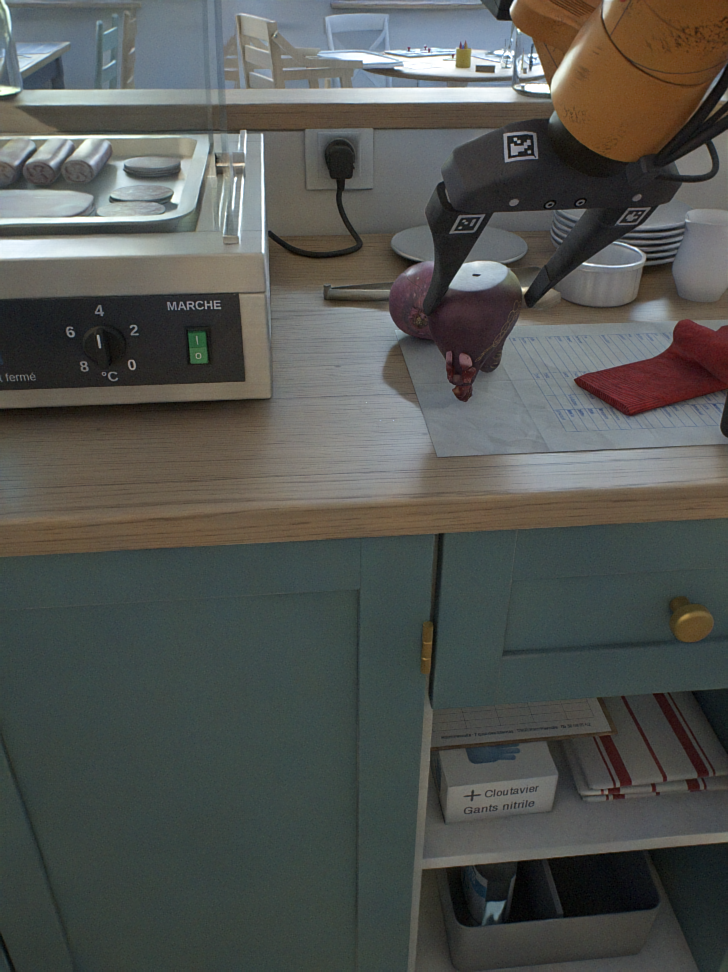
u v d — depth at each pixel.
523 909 1.159
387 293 0.881
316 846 0.812
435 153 1.067
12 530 0.559
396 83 4.646
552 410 0.689
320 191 1.077
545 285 0.654
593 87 0.444
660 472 0.613
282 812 0.781
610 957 1.105
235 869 0.818
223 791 0.757
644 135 0.455
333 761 0.751
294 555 0.619
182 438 0.647
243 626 0.658
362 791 0.766
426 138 1.056
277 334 0.816
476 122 1.045
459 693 0.712
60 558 0.600
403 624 0.665
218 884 0.828
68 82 4.481
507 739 0.950
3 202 0.719
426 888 1.187
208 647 0.666
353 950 0.914
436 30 4.529
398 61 3.520
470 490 0.591
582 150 0.485
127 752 0.719
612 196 0.536
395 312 0.777
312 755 0.744
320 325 0.835
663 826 0.936
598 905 1.165
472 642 0.683
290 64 3.701
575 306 0.884
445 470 0.613
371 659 0.681
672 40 0.406
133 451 0.631
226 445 0.639
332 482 0.598
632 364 0.744
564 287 0.889
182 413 0.681
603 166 0.491
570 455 0.632
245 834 0.792
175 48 4.448
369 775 0.755
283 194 1.074
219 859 0.808
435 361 0.766
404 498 0.582
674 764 0.973
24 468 0.609
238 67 4.526
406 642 0.675
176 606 0.641
